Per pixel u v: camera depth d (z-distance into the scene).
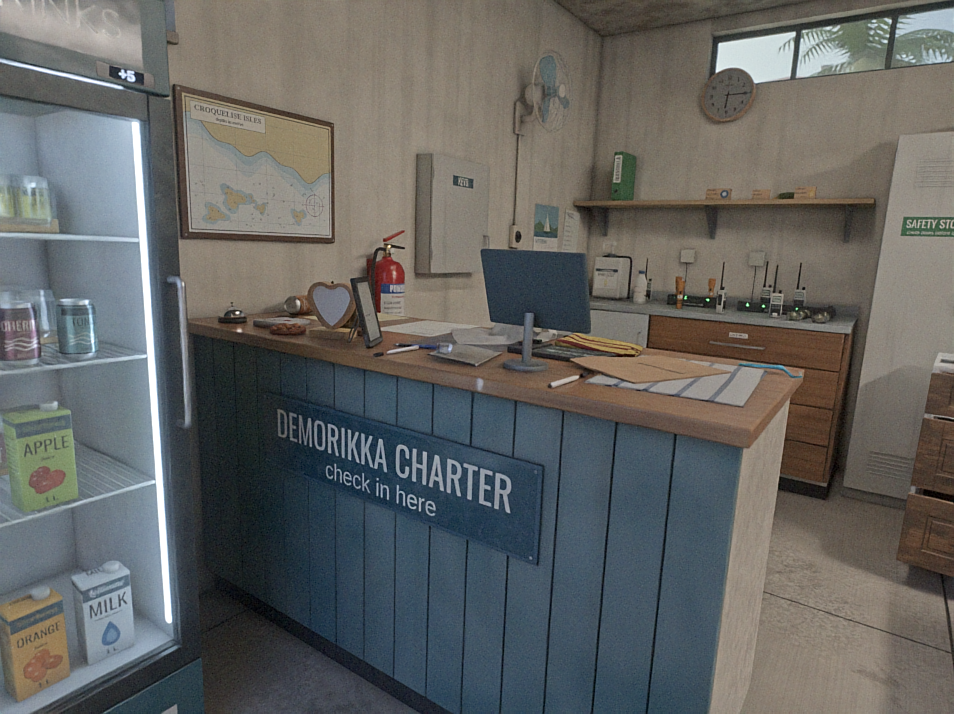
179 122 1.747
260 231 2.017
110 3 1.040
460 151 2.868
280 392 1.664
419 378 1.292
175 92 1.727
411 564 1.455
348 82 2.256
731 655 1.213
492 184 3.125
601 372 1.295
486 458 1.270
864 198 3.004
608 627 1.164
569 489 1.173
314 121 2.136
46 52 0.975
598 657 1.186
